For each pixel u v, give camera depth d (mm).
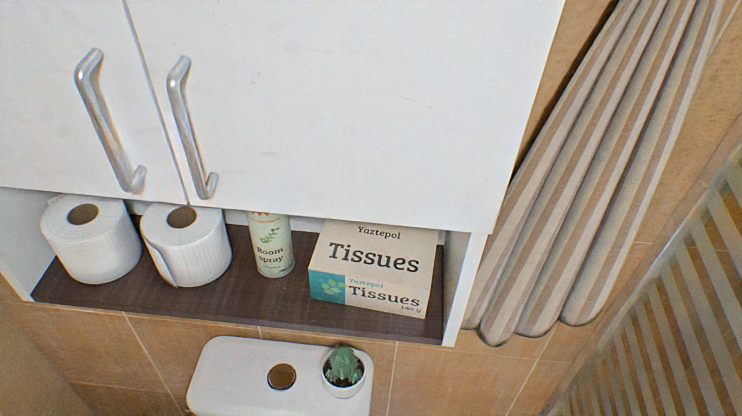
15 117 486
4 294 1135
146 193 544
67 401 1462
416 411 1360
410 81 415
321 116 449
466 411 1329
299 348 1119
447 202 509
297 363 1094
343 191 512
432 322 753
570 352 1071
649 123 607
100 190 548
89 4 395
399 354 1150
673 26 515
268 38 400
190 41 409
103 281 776
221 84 435
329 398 1045
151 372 1353
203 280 776
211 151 491
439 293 788
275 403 1034
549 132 621
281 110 448
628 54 542
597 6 557
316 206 532
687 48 533
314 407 1031
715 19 509
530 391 1214
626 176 668
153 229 729
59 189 554
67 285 776
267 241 733
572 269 794
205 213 753
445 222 530
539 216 731
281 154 485
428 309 768
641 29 522
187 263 739
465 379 1203
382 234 766
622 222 710
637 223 714
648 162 634
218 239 751
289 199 528
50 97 464
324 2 375
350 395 1006
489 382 1202
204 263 753
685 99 571
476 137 448
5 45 429
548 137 626
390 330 742
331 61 409
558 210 709
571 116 605
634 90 573
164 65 427
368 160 480
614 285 897
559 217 721
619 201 695
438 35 384
